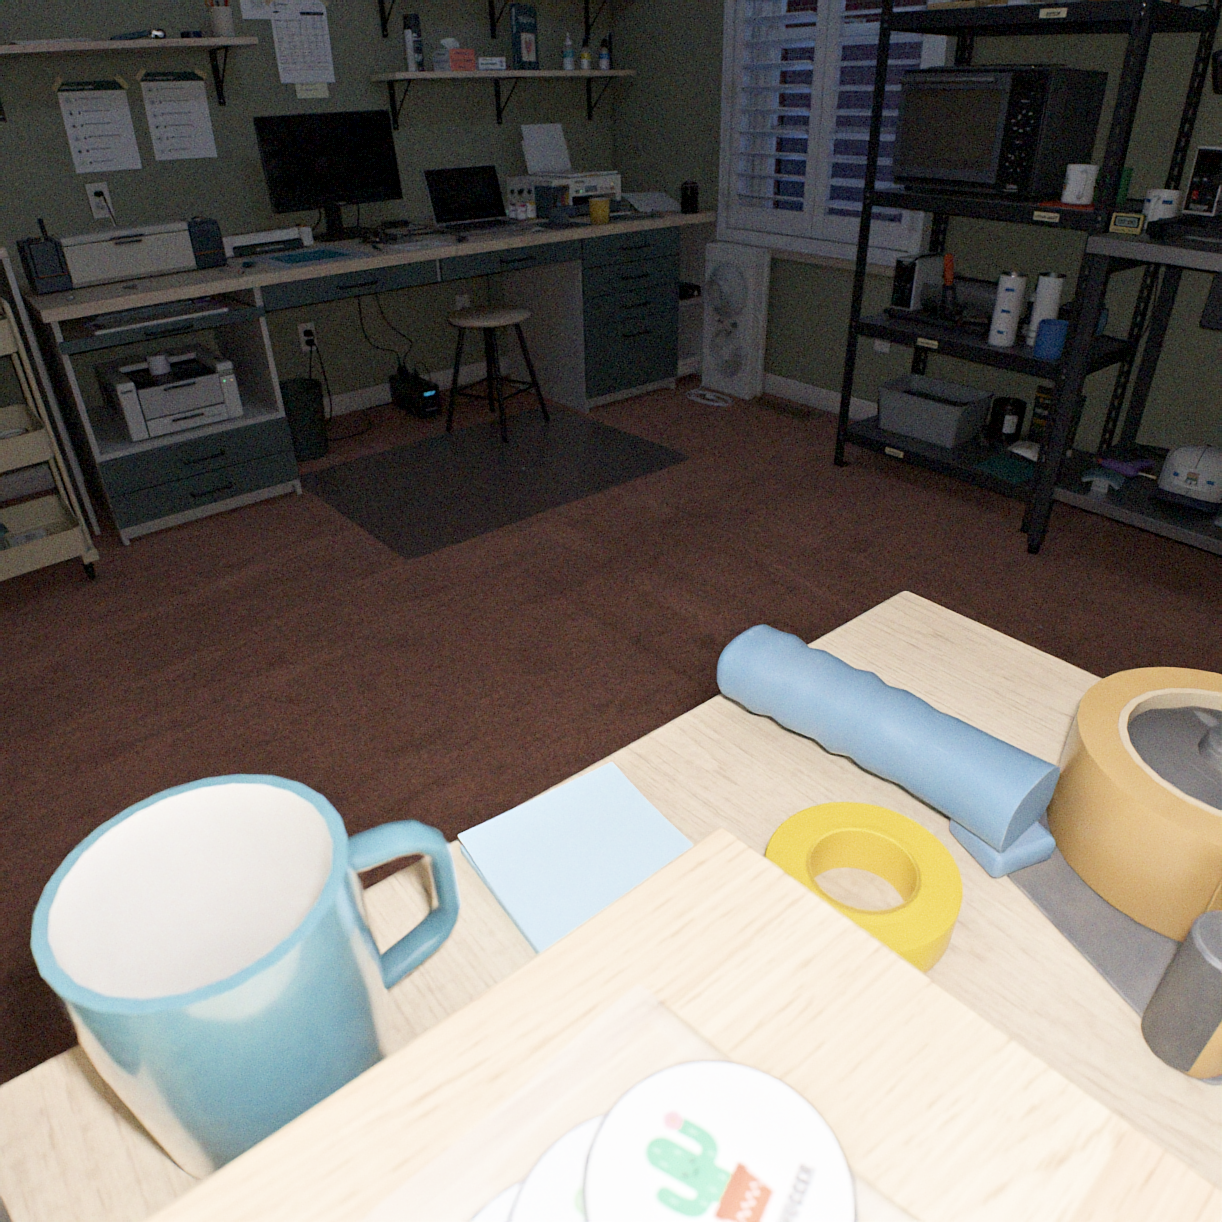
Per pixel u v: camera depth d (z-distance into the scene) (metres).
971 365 3.029
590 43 3.746
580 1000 0.221
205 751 1.793
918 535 2.584
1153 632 2.100
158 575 2.476
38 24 2.527
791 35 3.207
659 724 1.842
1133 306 2.538
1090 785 0.310
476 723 1.859
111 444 2.588
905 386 3.036
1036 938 0.302
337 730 1.847
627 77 3.813
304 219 3.296
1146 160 2.366
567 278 3.408
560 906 0.315
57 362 2.473
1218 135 2.205
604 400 3.729
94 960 0.229
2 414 2.382
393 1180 0.183
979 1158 0.184
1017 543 2.527
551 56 3.657
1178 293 2.427
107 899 0.236
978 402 2.773
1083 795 0.315
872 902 0.319
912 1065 0.203
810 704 0.369
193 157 2.962
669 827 0.348
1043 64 2.387
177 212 3.005
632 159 3.976
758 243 3.499
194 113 2.908
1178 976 0.246
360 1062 0.237
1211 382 2.441
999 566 2.408
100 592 2.397
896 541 2.553
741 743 0.400
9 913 1.426
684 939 0.237
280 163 2.974
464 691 1.959
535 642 2.127
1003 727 0.405
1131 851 0.295
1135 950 0.294
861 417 3.470
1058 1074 0.199
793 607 2.242
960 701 0.423
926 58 2.705
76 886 0.223
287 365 3.487
